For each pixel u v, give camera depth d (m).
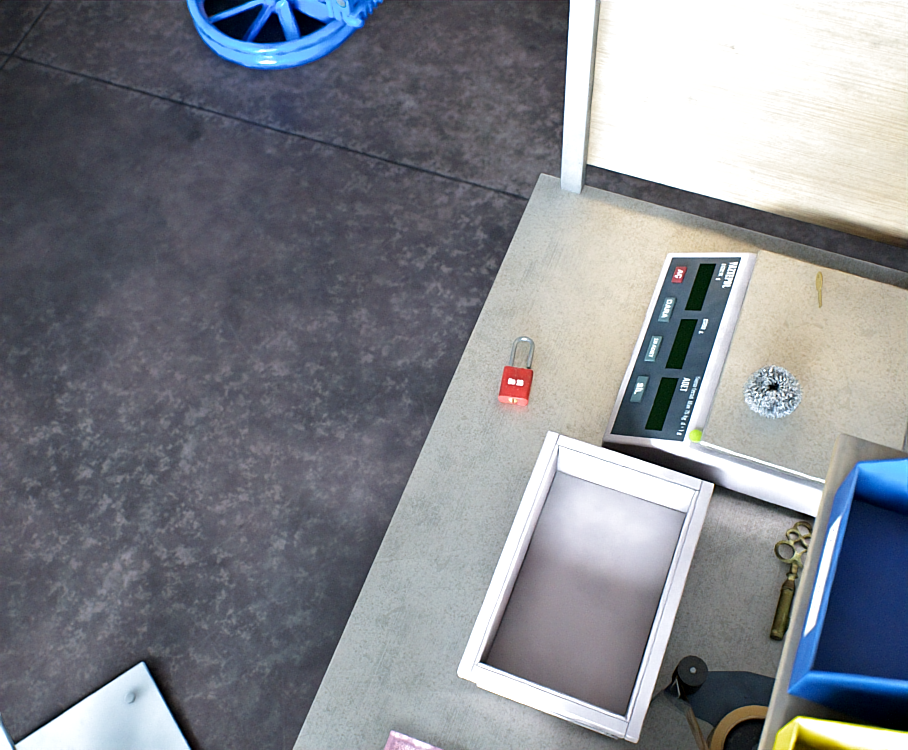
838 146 1.284
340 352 2.356
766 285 1.309
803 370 1.254
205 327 2.404
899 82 1.169
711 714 1.181
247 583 2.128
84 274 2.487
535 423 1.355
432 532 1.297
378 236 2.492
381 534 2.160
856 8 1.107
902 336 1.268
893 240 1.391
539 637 1.227
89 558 2.169
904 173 1.282
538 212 1.503
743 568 1.256
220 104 2.701
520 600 1.248
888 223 1.367
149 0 2.881
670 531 1.276
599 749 1.173
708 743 1.138
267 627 2.085
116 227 2.543
